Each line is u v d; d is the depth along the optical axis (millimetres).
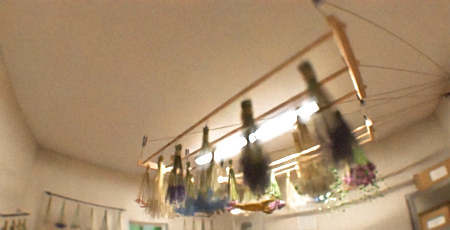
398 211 1220
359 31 552
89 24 479
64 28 459
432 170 892
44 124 1012
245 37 610
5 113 600
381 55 643
